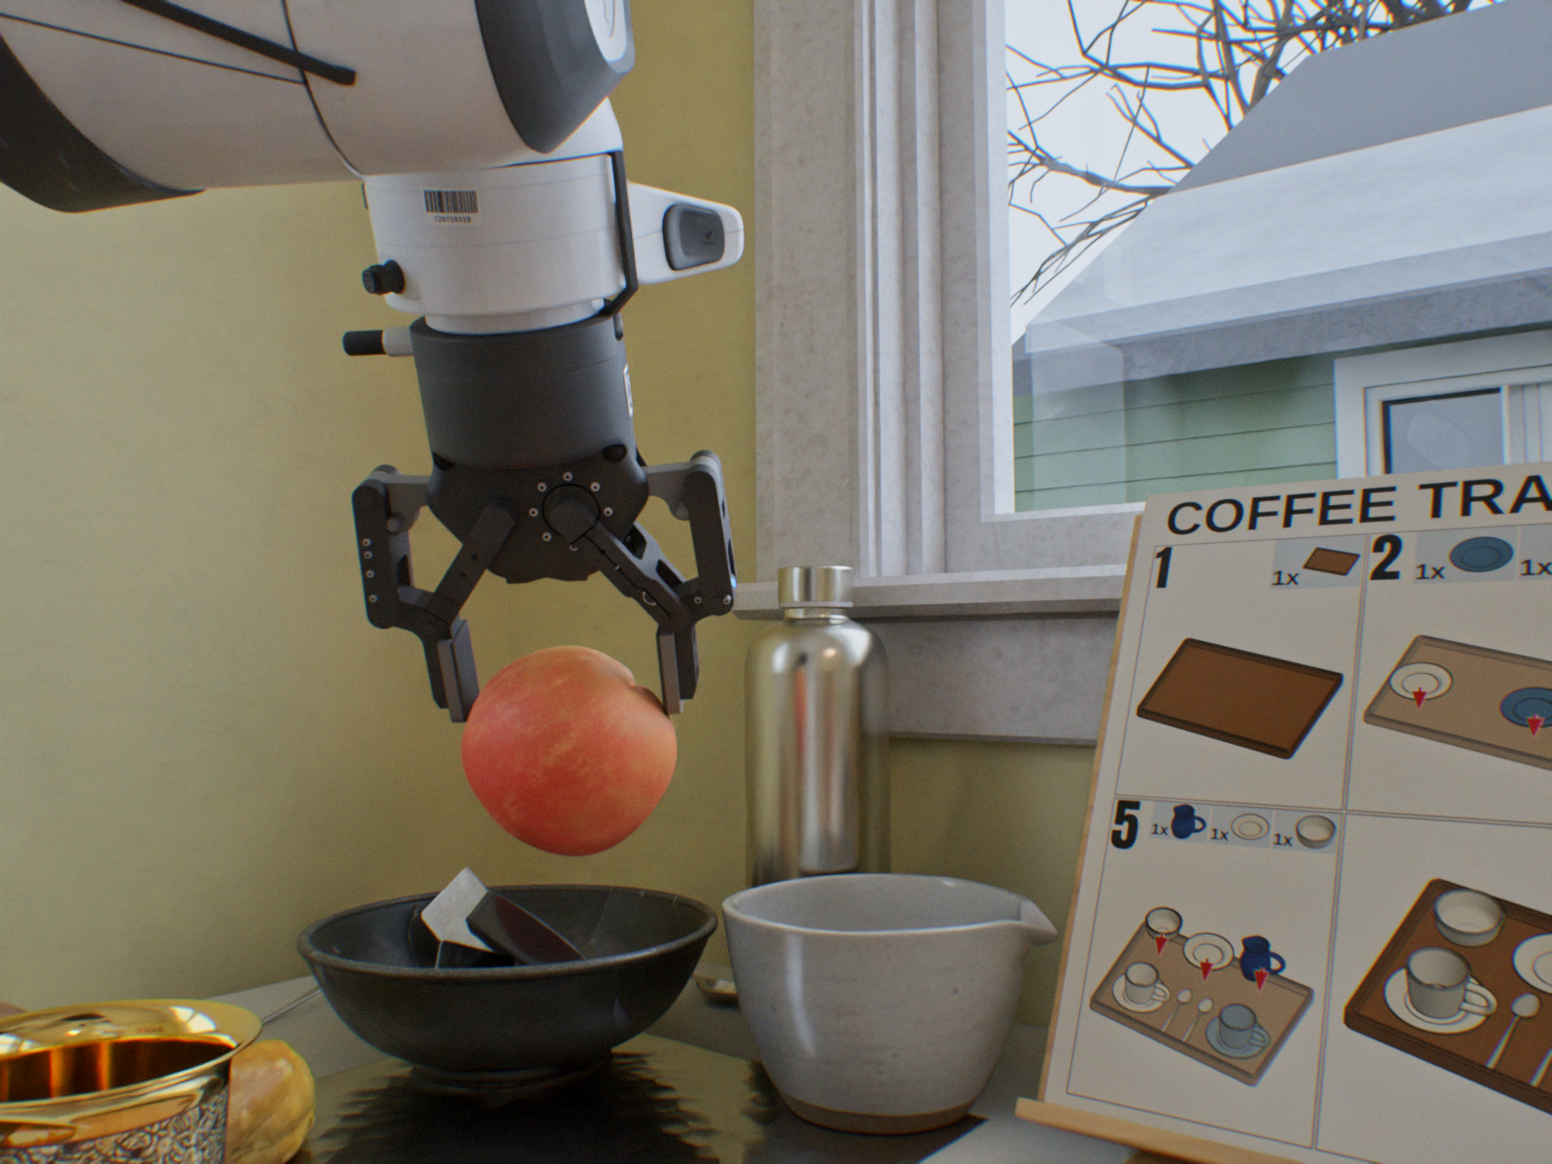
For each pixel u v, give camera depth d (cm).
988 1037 56.7
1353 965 49.8
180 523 83.8
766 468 85.6
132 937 80.2
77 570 78.6
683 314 94.0
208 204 86.2
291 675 89.5
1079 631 71.9
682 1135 56.7
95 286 80.2
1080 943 56.5
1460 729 51.6
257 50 29.8
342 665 92.7
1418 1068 46.9
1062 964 56.6
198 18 29.4
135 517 81.5
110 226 81.0
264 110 31.1
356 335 46.1
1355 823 52.2
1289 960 51.2
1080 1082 53.7
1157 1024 53.0
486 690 49.5
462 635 51.3
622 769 48.0
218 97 30.7
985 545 84.3
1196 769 57.2
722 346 91.5
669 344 94.7
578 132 41.0
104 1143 31.3
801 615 73.0
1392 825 51.4
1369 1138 46.8
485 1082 63.2
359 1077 64.9
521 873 102.4
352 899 92.5
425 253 41.1
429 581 98.9
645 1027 65.1
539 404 43.6
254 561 87.7
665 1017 75.2
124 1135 31.6
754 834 71.8
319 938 67.7
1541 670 50.9
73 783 77.9
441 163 33.7
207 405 85.5
